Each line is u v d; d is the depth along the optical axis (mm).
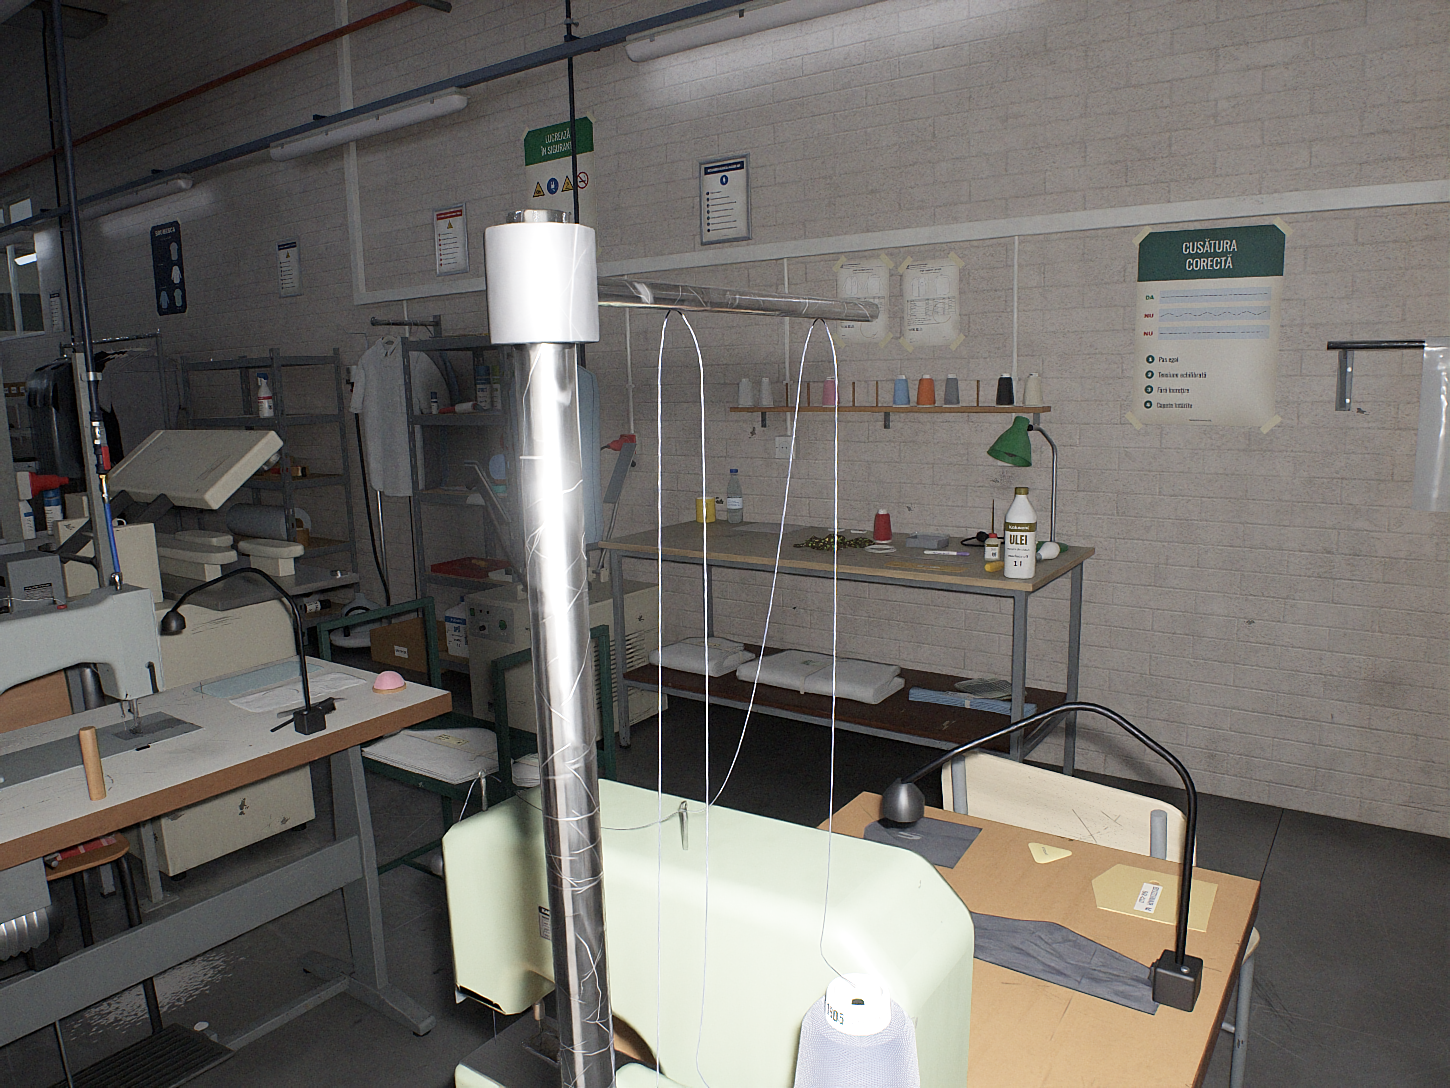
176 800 1597
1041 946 1088
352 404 4976
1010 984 1022
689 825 668
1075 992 1003
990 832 1367
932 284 3496
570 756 263
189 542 3118
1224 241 2941
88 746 1519
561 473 251
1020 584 2767
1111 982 1016
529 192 4517
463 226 4792
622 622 3718
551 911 274
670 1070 624
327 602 5653
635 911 618
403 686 2080
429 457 4937
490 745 2478
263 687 2116
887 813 1000
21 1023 1588
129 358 5857
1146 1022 950
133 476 3046
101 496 2464
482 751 2419
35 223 7297
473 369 4817
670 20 3736
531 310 237
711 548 3446
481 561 4724
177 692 2092
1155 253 3060
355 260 5257
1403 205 2650
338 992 2223
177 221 6329
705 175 3957
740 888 581
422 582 4648
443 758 2394
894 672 3490
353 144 5162
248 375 6010
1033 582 2763
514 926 691
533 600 258
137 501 3063
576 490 255
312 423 5348
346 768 2111
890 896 569
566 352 248
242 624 2911
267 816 3022
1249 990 1645
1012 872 1255
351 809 2127
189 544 3077
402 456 4849
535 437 248
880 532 3466
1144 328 3116
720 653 3760
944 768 1578
